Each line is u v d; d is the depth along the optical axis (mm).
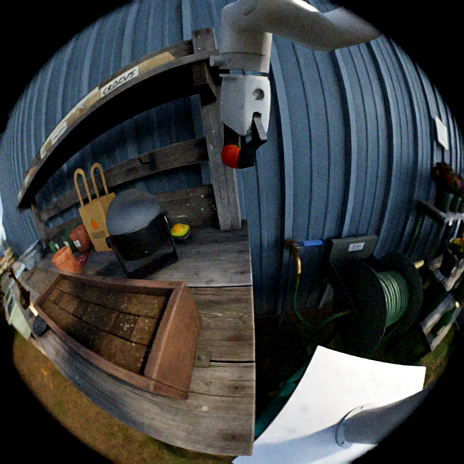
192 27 221
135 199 292
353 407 119
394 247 693
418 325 336
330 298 933
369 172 507
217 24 219
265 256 765
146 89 241
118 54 247
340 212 626
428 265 356
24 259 384
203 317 263
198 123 468
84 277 227
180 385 131
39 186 452
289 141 482
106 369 90
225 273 358
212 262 398
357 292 446
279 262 784
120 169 484
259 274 831
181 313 183
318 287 873
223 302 289
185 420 103
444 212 256
